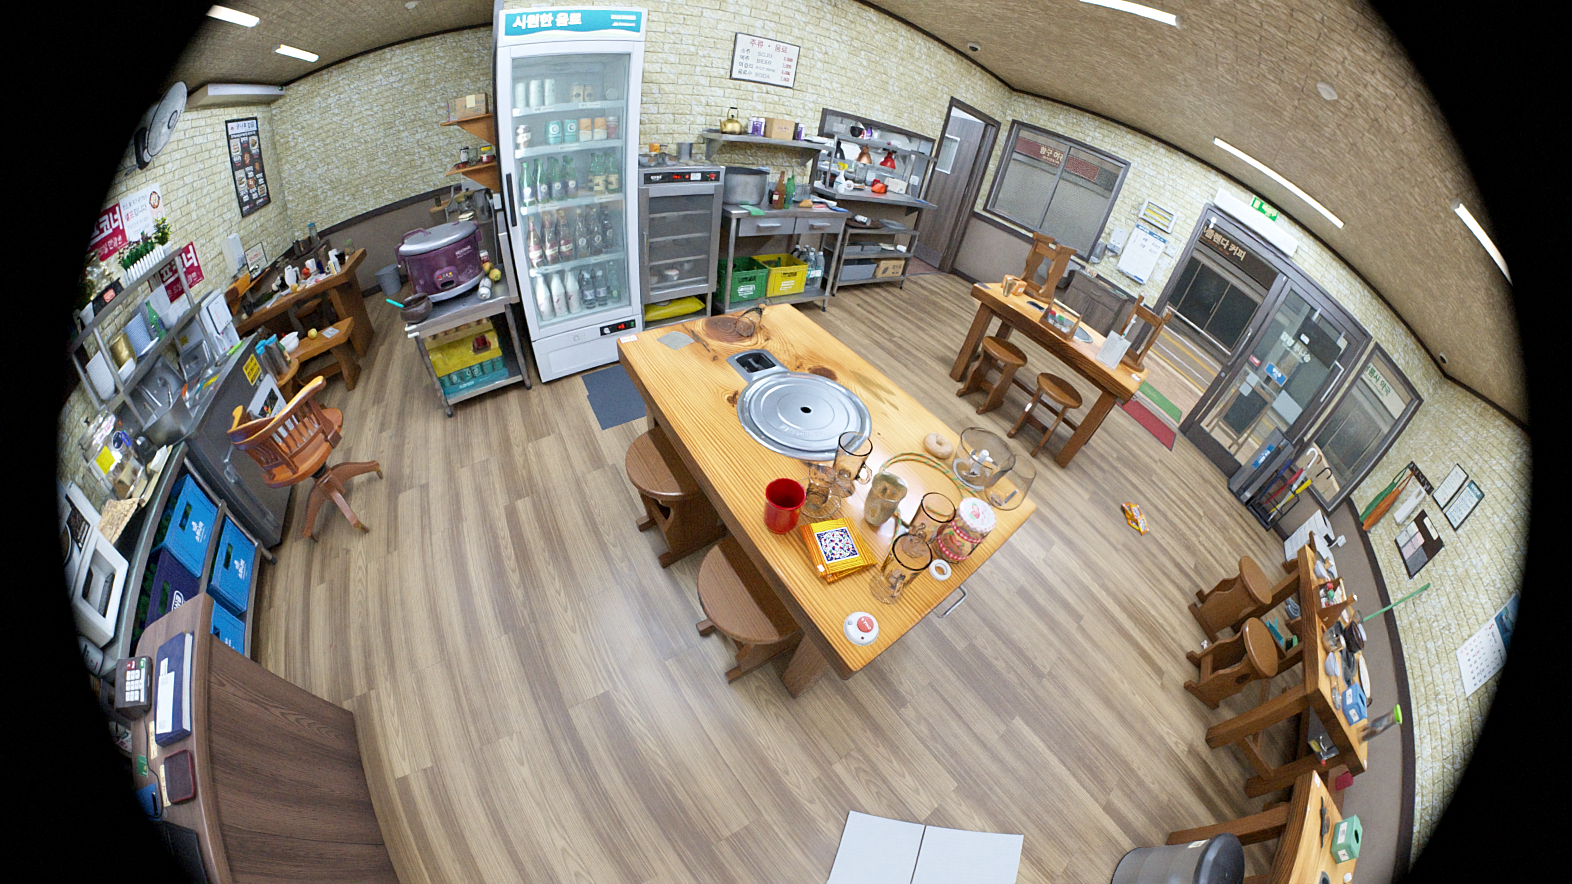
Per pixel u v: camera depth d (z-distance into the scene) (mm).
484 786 798
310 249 1786
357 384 1837
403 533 1296
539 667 1122
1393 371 969
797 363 1281
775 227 2374
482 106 1298
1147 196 2611
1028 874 807
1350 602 851
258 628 716
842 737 1152
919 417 1186
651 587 1420
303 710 516
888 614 734
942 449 1058
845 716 1203
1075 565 1789
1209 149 1656
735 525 864
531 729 975
